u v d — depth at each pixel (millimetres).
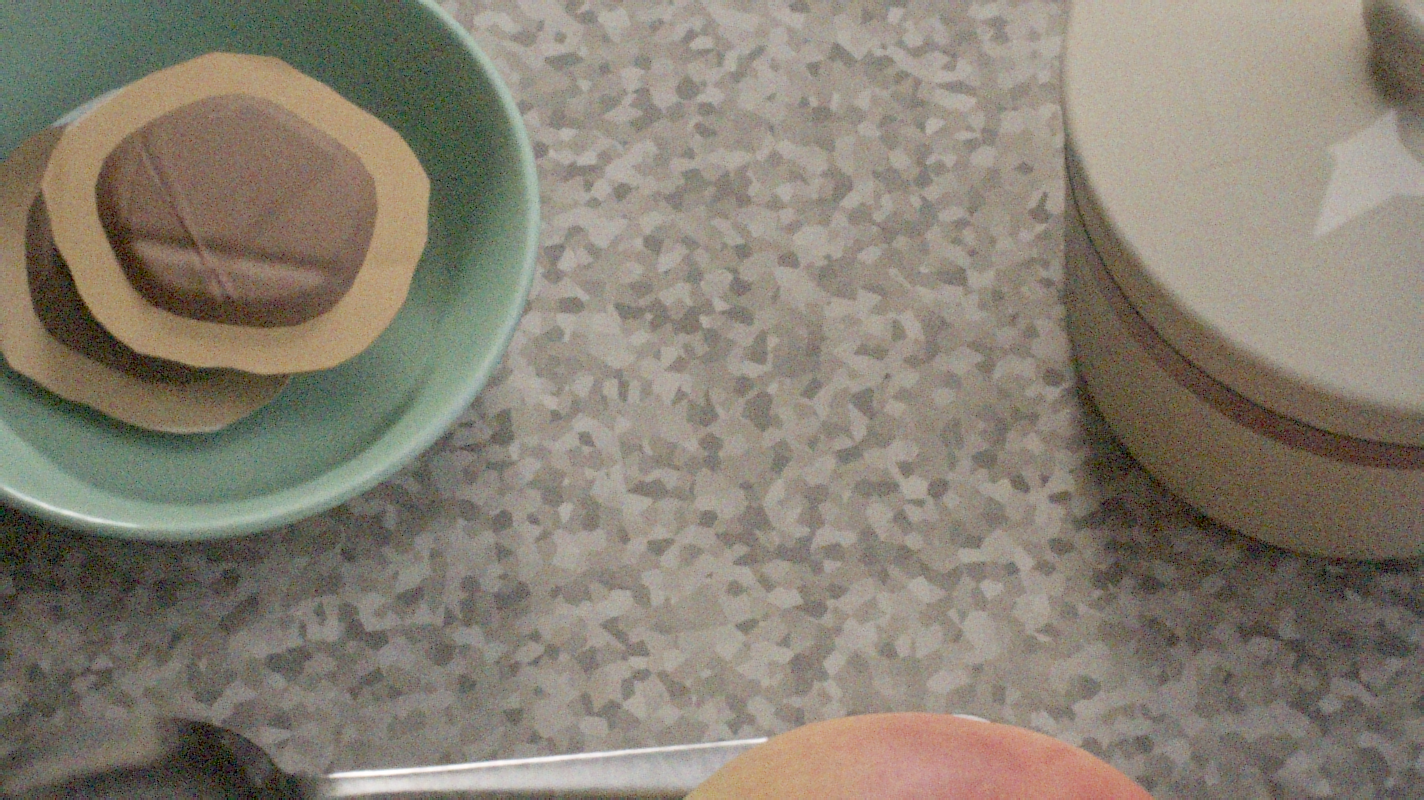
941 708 489
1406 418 443
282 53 524
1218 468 481
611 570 497
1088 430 508
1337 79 451
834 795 411
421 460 504
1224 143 452
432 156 516
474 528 500
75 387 498
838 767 415
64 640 492
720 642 493
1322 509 479
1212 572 498
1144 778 485
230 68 511
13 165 513
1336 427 453
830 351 513
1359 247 445
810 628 494
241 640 492
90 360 499
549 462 504
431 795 470
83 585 495
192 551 498
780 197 524
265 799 474
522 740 486
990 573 498
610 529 500
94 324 499
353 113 508
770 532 500
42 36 516
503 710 488
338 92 523
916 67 533
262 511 477
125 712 487
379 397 503
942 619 495
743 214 522
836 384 510
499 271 497
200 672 490
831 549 499
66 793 478
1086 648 493
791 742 425
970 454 506
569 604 495
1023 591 497
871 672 491
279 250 494
